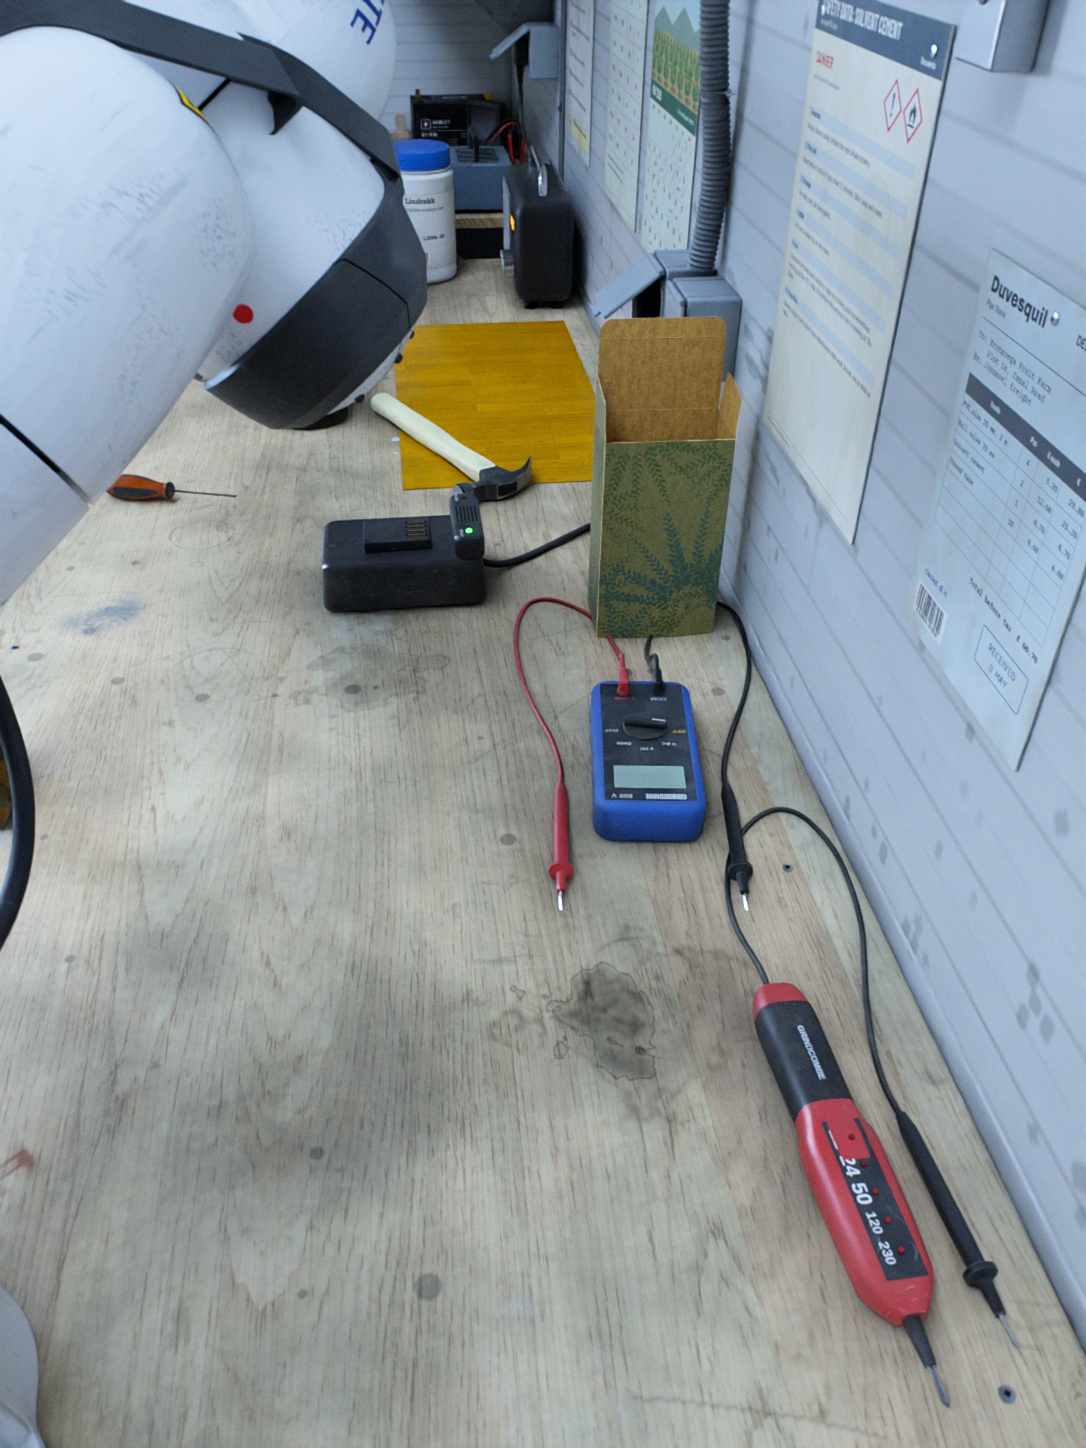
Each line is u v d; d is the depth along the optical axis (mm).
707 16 890
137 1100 640
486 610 1049
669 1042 674
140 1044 669
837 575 794
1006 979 598
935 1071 660
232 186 331
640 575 977
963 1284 563
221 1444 504
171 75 370
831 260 758
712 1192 600
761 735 906
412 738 899
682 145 1111
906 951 723
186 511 1196
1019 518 548
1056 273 508
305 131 404
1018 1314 551
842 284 743
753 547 983
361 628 1023
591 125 1592
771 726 916
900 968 734
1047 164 509
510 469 1281
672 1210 592
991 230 560
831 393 775
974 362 581
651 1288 560
